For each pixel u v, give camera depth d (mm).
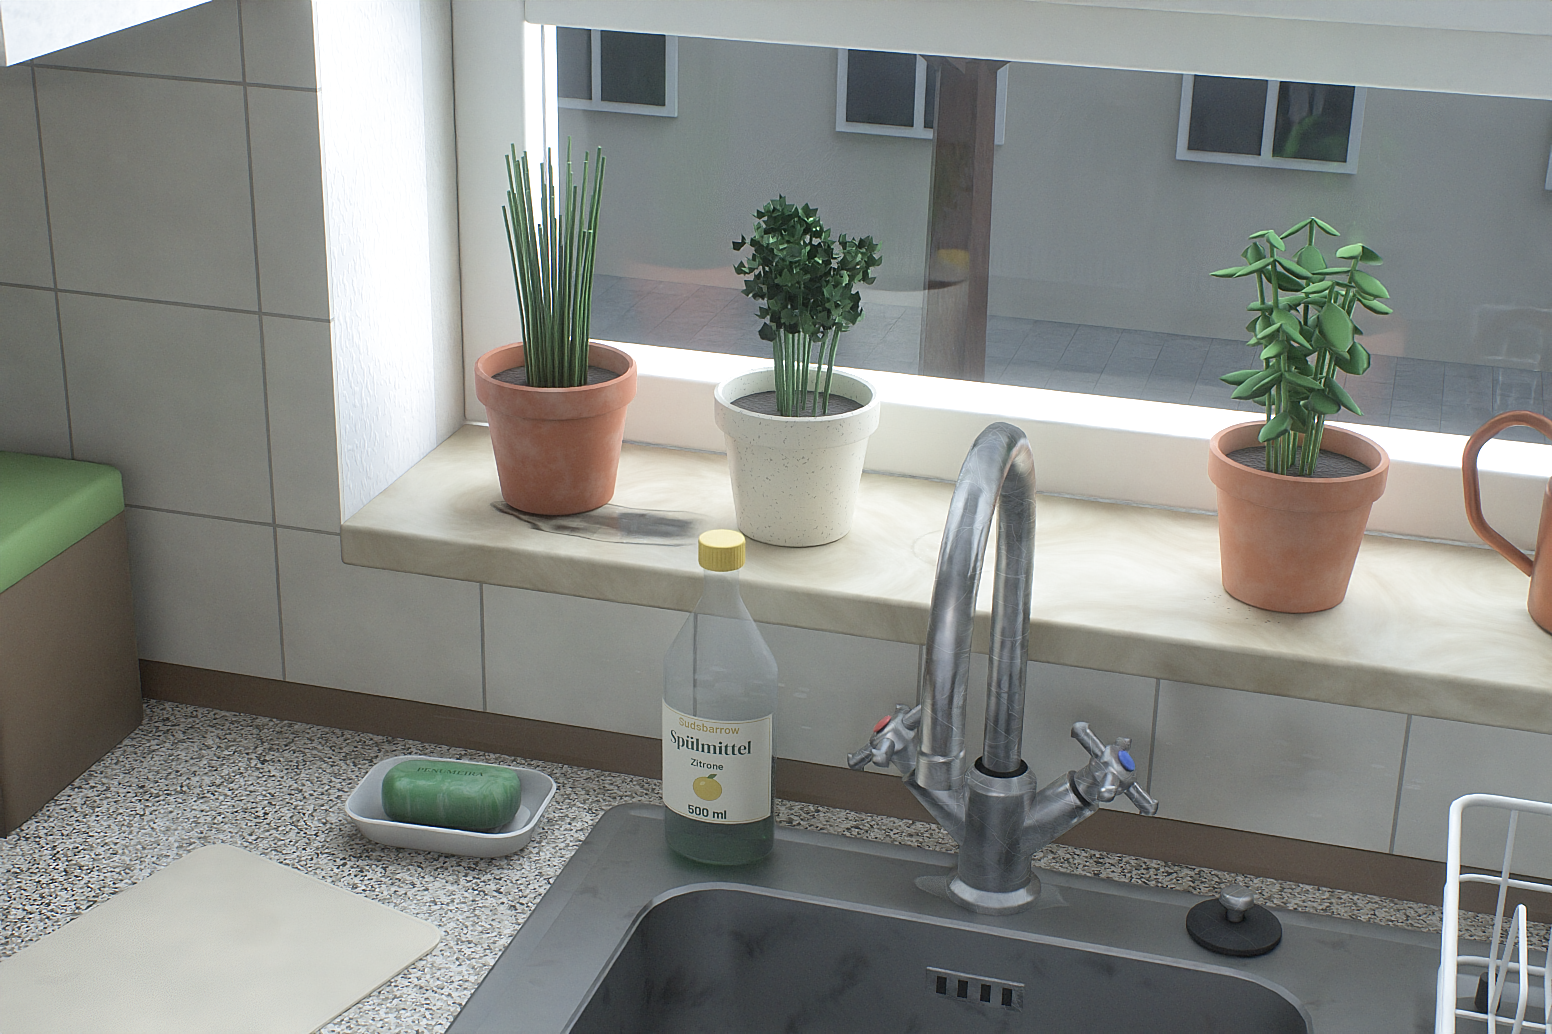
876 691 1494
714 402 1534
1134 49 1506
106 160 1512
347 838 1470
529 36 1631
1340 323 1390
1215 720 1435
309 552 1578
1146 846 1467
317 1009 1292
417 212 1618
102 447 1594
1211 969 1352
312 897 1399
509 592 1545
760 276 1512
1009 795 1374
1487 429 1450
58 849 1451
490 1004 1300
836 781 1520
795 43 1569
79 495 1491
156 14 1284
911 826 1498
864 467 1667
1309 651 1404
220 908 1386
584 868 1435
